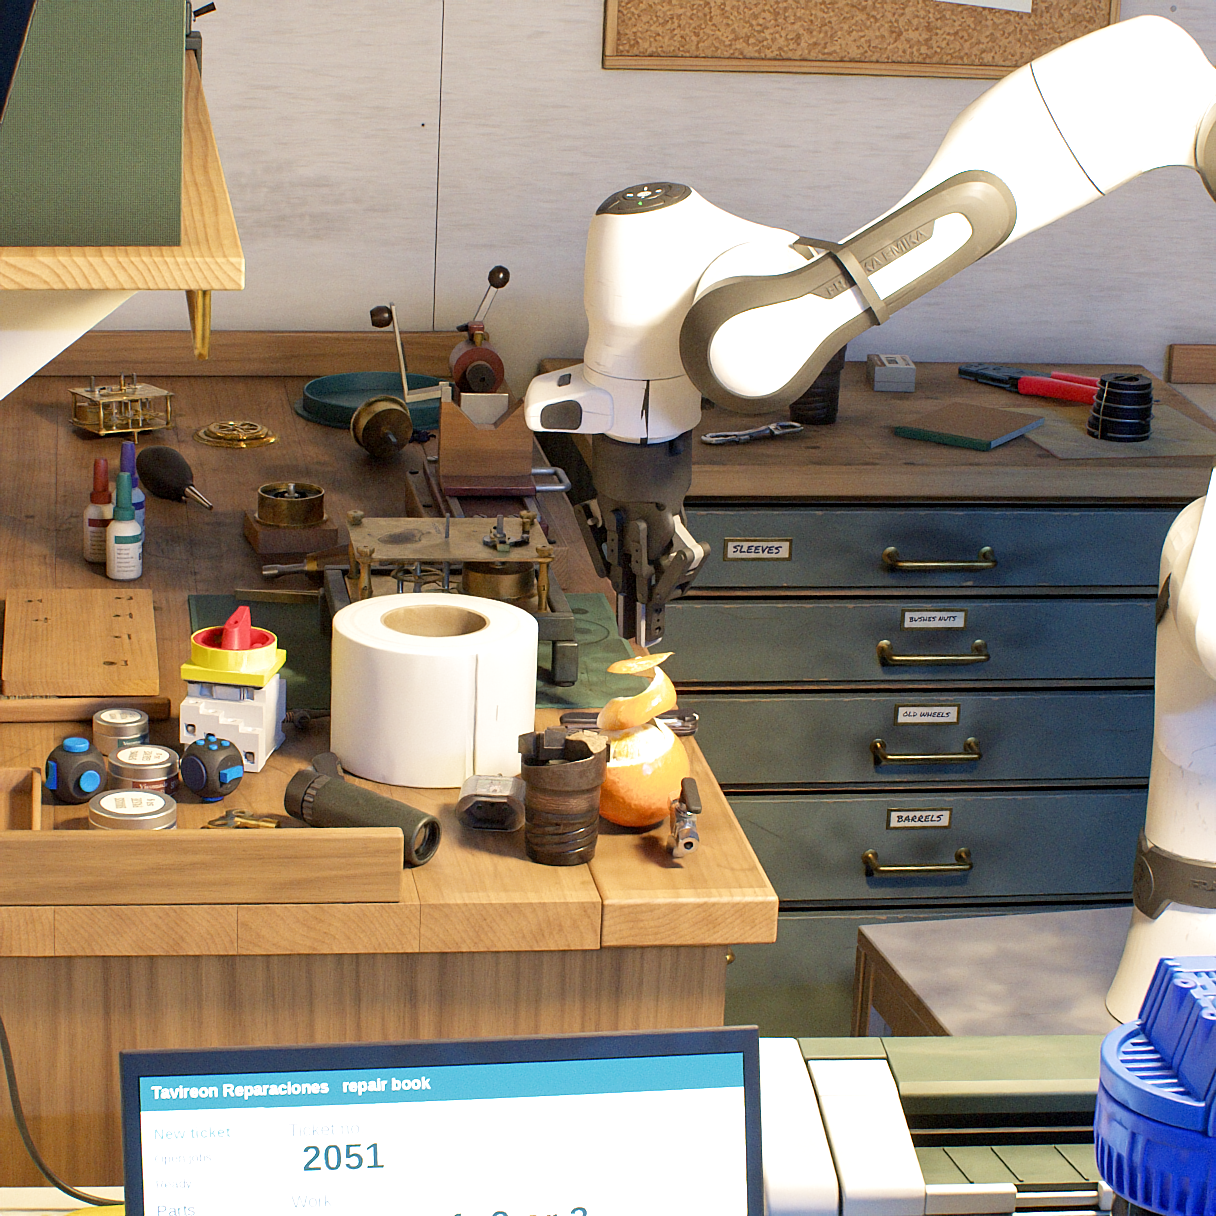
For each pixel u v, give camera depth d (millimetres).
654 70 3802
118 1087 2374
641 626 2651
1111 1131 1791
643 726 2485
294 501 3145
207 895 2321
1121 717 3596
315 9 3728
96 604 2918
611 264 2513
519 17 3764
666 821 2517
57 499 3294
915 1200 1996
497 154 3804
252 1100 1895
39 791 2457
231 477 3397
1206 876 2520
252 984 2366
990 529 3514
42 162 2228
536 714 2738
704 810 2542
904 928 2753
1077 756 3601
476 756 2561
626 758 2465
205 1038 2373
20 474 3378
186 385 3762
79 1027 2357
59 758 2485
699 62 3789
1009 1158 2074
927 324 3932
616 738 2473
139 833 2308
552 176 3820
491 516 3092
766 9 3788
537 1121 1925
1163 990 1834
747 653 3515
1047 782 3625
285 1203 1895
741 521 3473
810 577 3501
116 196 2243
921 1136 2106
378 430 3475
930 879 3617
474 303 3850
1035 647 3559
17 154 2224
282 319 3823
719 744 3539
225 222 2347
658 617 2650
